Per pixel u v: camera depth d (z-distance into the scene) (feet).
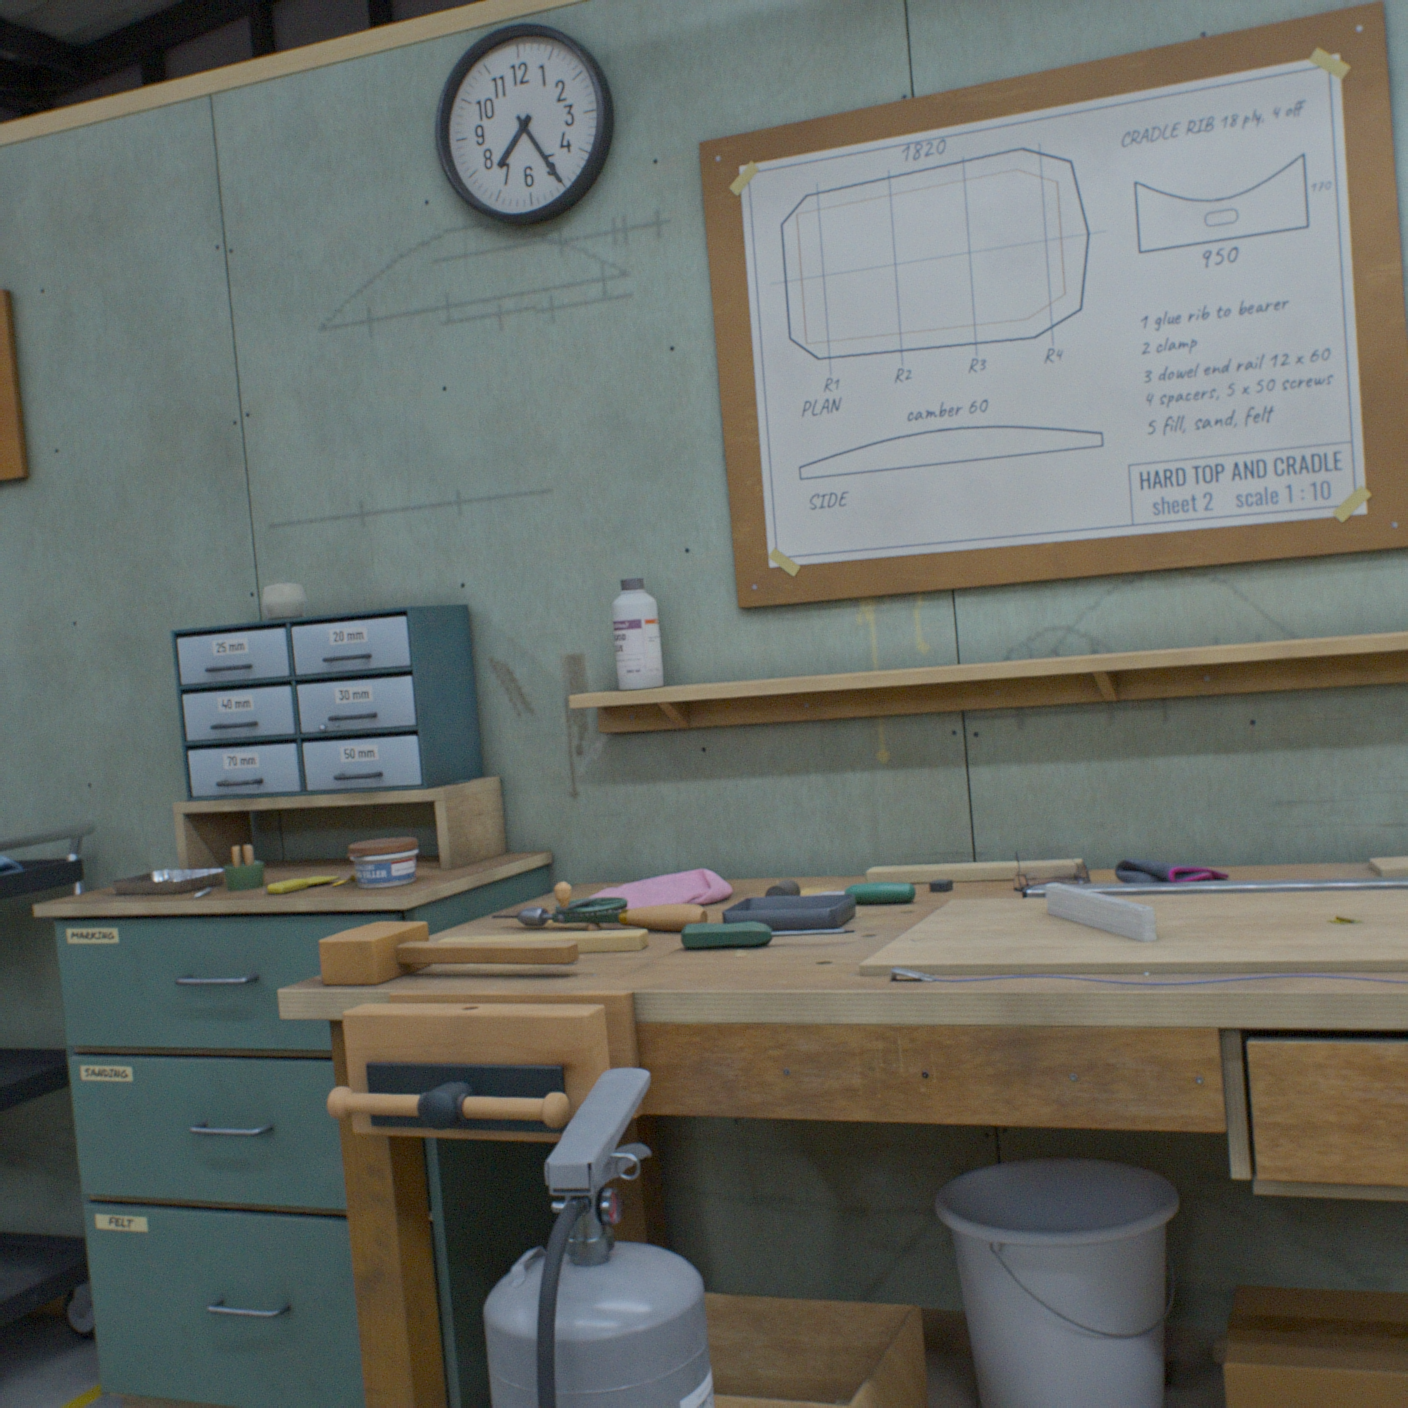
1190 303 7.867
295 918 8.388
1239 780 7.977
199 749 9.625
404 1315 6.951
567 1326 4.963
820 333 8.553
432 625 9.105
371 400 9.638
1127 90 7.913
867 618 8.613
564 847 9.361
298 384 9.817
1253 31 7.687
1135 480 8.015
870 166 8.398
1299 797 7.880
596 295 9.064
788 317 8.612
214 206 9.957
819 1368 7.494
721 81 8.717
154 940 8.732
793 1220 8.990
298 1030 8.427
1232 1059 5.556
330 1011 6.828
